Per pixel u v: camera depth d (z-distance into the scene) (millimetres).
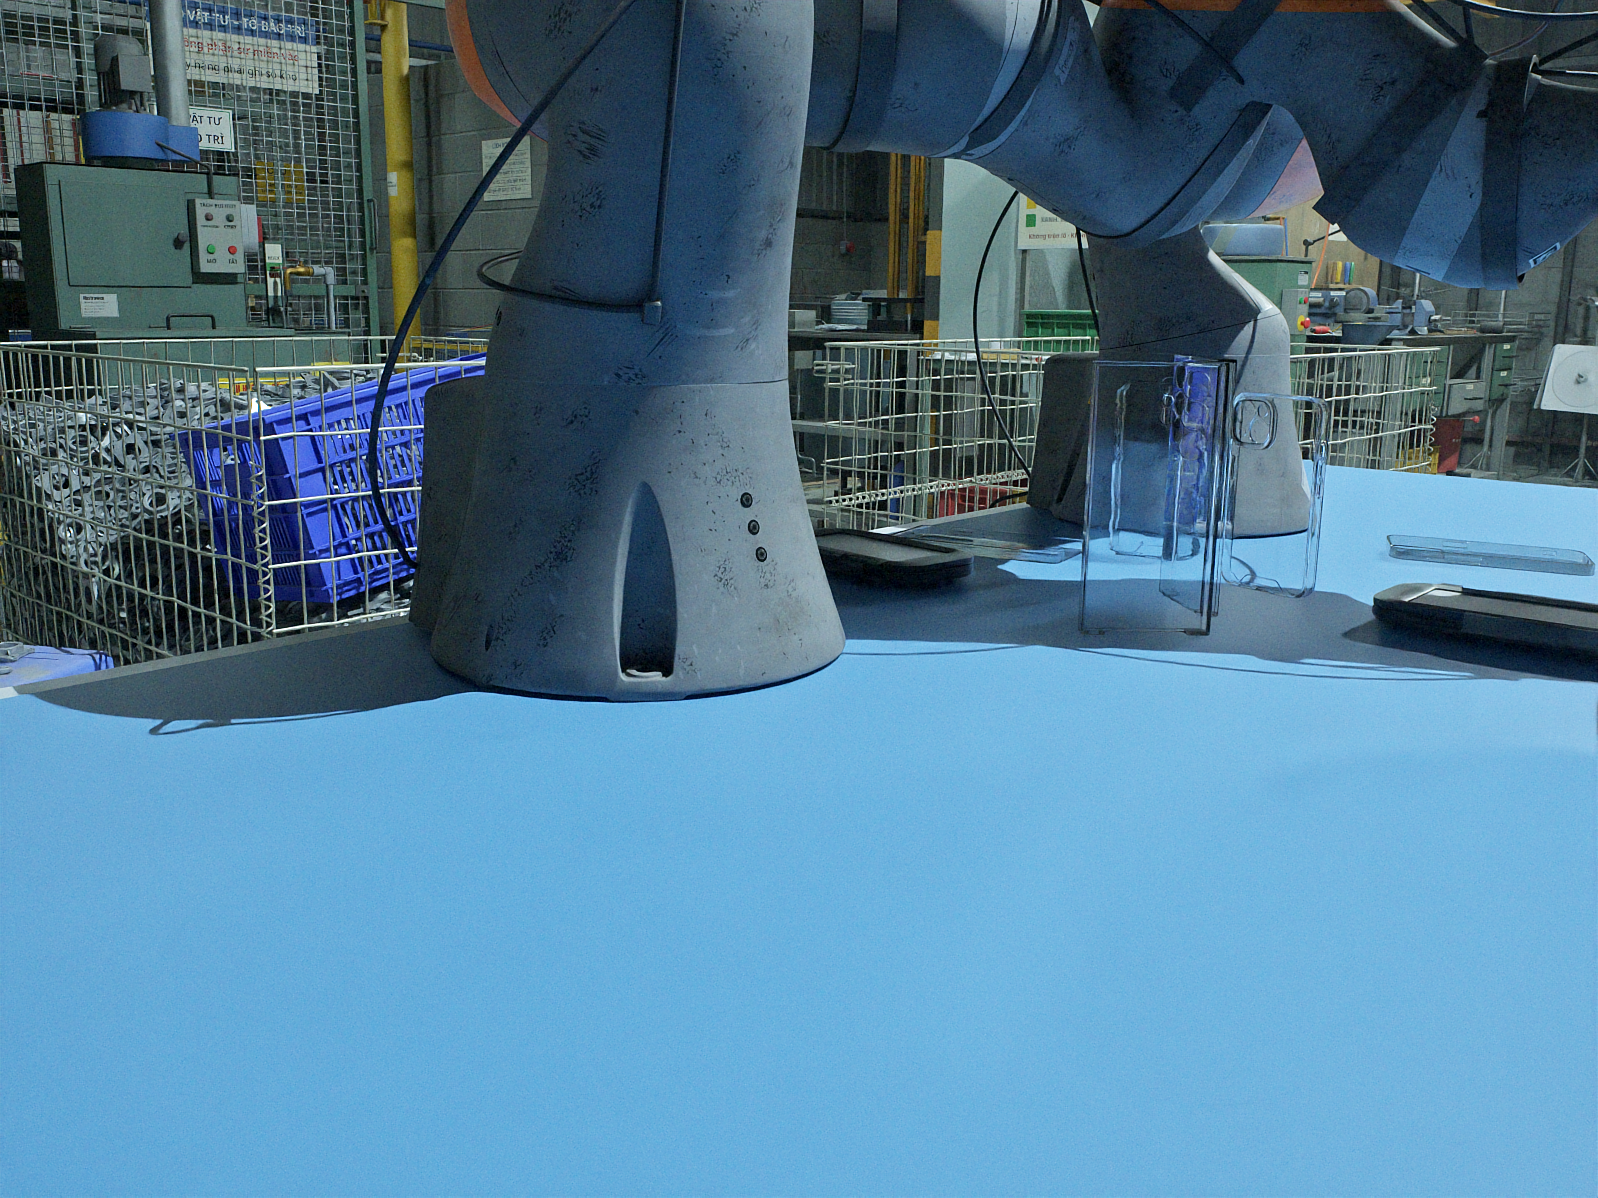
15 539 2745
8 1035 387
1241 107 927
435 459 844
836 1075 373
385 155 7947
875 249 11969
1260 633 876
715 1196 322
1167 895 488
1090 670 784
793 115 707
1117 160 916
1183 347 1221
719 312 718
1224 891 492
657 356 712
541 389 724
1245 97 921
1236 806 575
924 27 797
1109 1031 397
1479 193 858
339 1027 394
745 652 732
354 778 596
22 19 4964
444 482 840
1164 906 479
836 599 961
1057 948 447
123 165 4370
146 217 4375
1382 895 490
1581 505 1457
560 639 717
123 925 456
